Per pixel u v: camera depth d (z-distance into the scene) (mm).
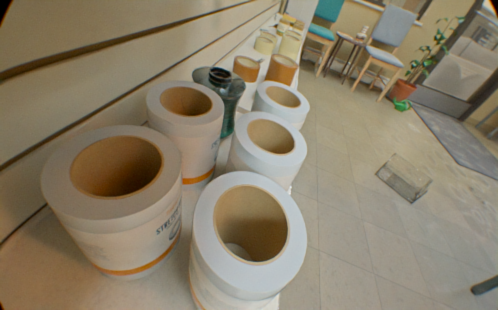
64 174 172
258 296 158
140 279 246
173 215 219
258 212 244
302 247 186
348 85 2988
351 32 2908
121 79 314
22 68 203
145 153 236
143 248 205
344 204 1267
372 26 2812
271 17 1710
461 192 1750
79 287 227
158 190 186
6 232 225
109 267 212
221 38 698
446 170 1956
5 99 187
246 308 179
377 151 1852
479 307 1026
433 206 1505
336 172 1469
